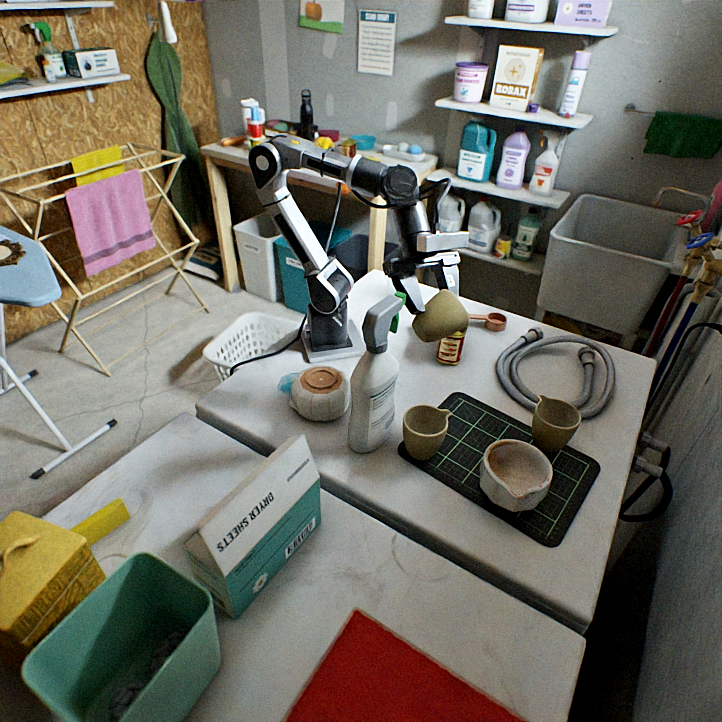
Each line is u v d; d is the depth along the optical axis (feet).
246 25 9.378
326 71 8.979
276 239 9.431
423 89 8.213
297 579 2.260
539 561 2.366
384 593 2.221
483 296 9.605
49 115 8.076
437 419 2.817
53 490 6.438
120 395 7.891
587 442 2.984
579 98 7.097
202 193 10.782
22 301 4.745
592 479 2.753
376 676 1.954
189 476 2.698
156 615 2.032
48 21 7.606
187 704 1.792
